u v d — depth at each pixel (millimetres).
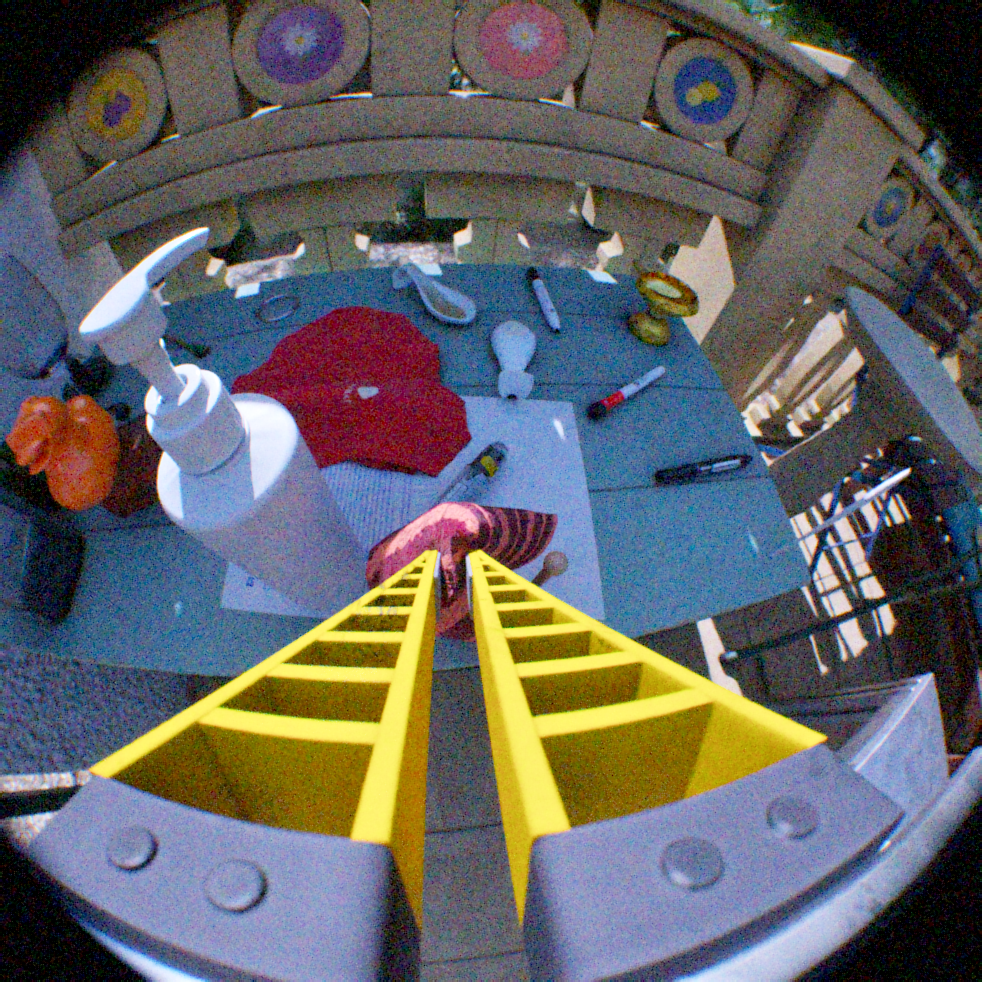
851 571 910
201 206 350
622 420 366
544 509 310
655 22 202
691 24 190
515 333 380
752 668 757
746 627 808
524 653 60
